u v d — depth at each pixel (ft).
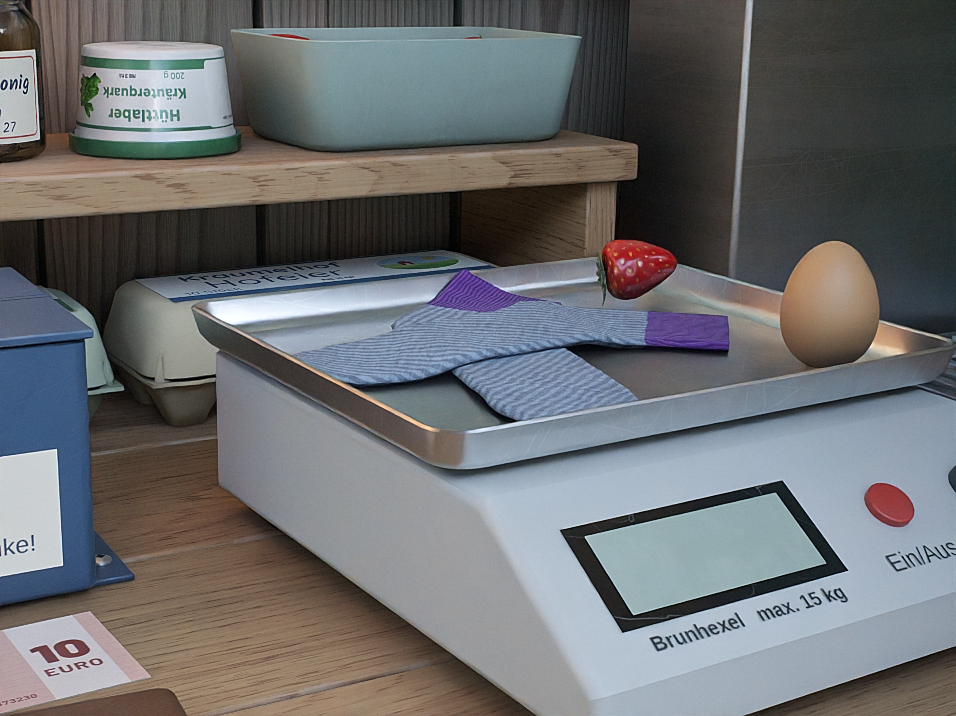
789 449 1.974
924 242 3.255
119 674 1.870
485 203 3.387
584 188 3.041
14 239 3.066
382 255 3.223
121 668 1.886
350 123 2.775
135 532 2.324
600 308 2.504
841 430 2.035
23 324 2.007
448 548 1.813
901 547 1.910
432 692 1.846
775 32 2.921
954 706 1.839
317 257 3.412
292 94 2.792
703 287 2.642
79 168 2.541
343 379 2.067
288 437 2.152
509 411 1.951
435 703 1.819
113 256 3.180
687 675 1.659
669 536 1.790
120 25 3.073
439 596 1.846
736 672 1.701
